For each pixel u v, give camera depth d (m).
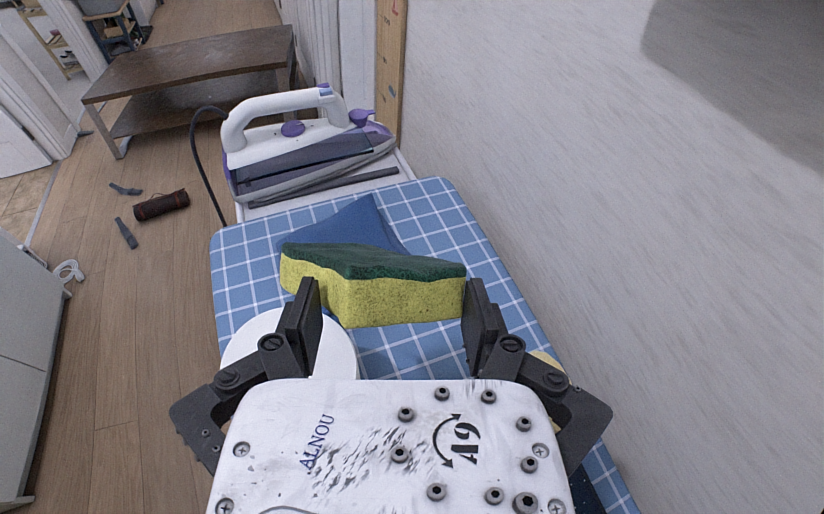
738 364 0.224
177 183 1.814
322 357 0.307
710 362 0.247
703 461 0.265
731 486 0.244
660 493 0.319
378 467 0.086
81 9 2.429
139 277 1.458
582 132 0.339
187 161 1.921
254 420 0.099
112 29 2.585
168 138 2.057
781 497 0.212
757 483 0.225
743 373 0.221
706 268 0.239
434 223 0.533
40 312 1.132
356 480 0.082
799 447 0.196
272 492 0.078
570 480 0.329
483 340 0.149
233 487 0.079
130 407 1.123
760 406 0.213
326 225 0.495
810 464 0.192
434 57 0.590
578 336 0.429
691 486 0.280
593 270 0.378
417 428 0.098
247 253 0.490
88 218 1.654
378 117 0.959
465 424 0.099
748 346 0.215
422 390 0.112
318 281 0.187
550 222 0.433
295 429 0.097
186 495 0.972
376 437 0.094
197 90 2.103
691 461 0.277
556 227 0.424
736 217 0.207
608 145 0.311
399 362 0.411
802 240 0.173
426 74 0.640
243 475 0.083
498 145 0.495
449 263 0.185
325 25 1.537
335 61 1.716
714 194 0.219
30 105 1.678
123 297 1.393
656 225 0.281
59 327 1.278
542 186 0.429
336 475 0.083
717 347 0.239
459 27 0.486
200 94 2.070
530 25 0.352
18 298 1.047
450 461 0.087
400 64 0.717
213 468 0.098
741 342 0.219
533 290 0.508
